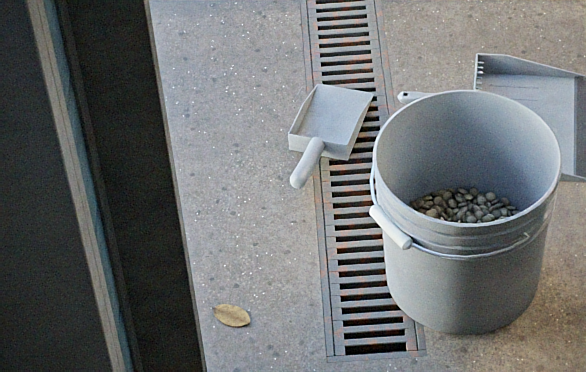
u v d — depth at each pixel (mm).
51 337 1730
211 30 2833
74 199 1574
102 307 1727
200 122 2672
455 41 2779
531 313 2356
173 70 2765
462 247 2169
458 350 2316
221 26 2839
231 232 2498
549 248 2441
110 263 1923
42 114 1478
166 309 2068
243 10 2866
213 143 2636
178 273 2015
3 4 1377
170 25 2848
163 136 1830
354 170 2583
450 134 2364
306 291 2407
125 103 1788
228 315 2382
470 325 2315
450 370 2292
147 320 2079
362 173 2590
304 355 2324
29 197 1562
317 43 2796
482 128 2350
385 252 2343
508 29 2794
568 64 2724
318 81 2729
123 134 1820
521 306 2334
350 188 2551
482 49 2761
